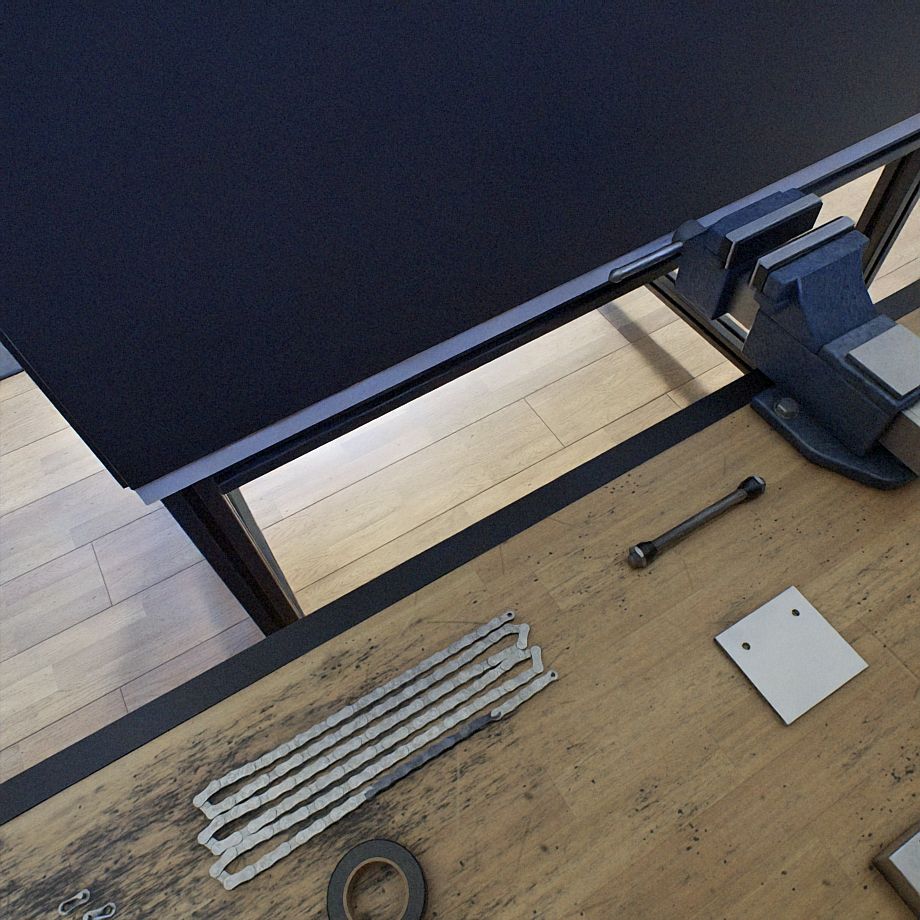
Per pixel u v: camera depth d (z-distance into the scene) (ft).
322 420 2.297
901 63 2.535
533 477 5.326
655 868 1.510
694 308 5.215
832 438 2.040
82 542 5.176
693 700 1.700
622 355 5.965
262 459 2.299
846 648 1.737
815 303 1.943
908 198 3.479
